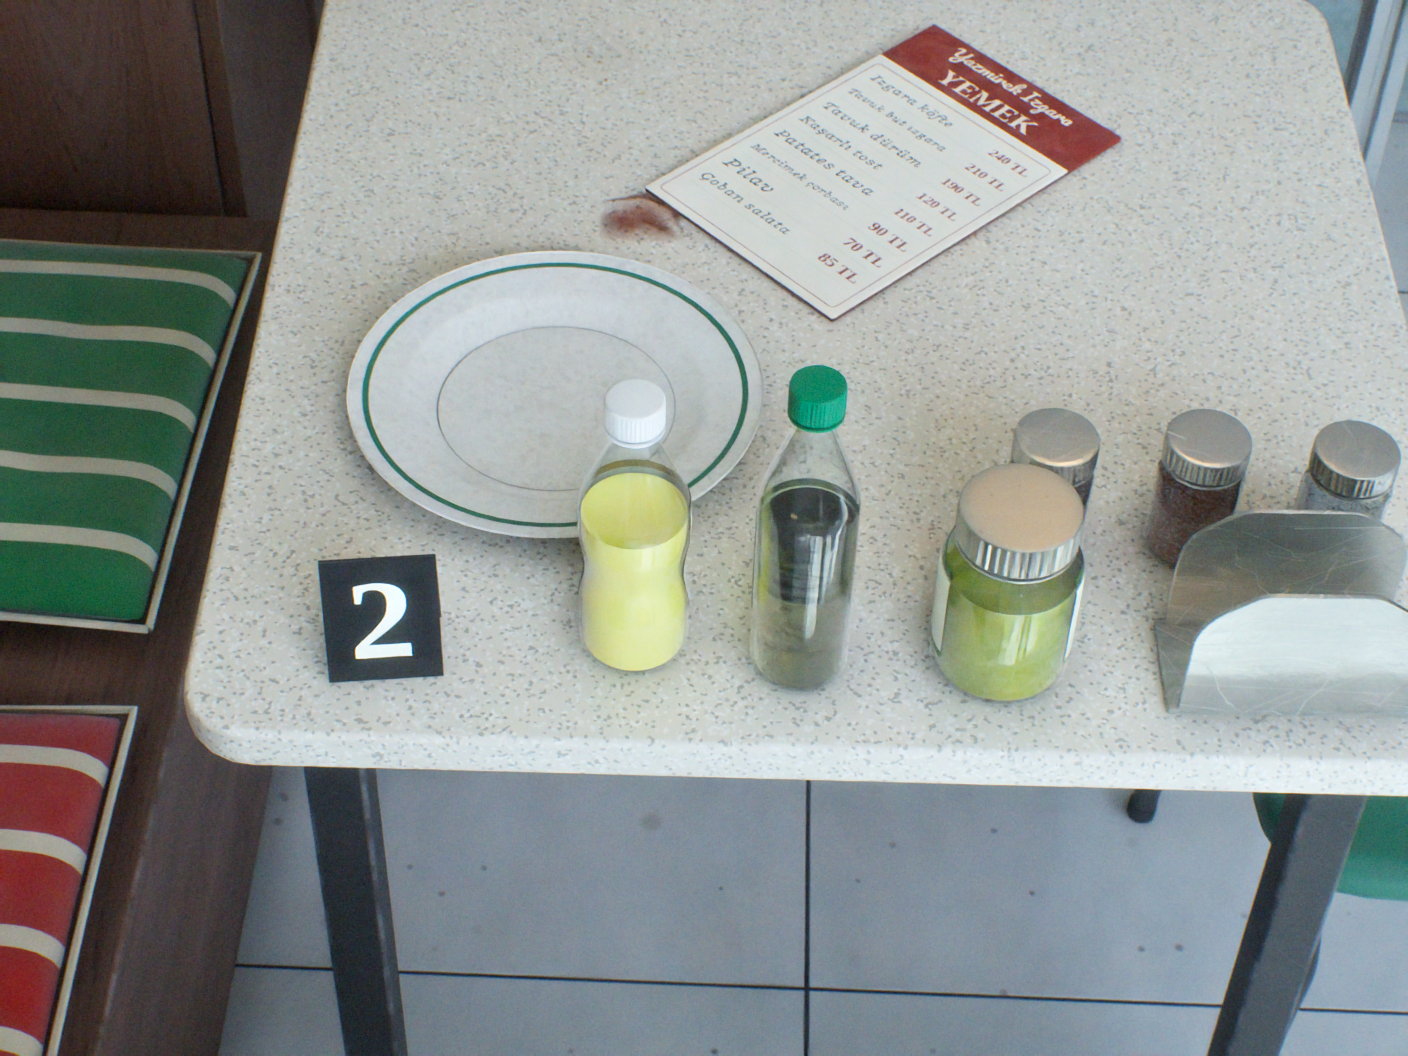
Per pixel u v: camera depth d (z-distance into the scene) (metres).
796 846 2.190
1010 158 1.649
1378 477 1.343
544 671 1.343
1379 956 2.126
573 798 2.220
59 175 2.140
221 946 2.027
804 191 1.620
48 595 1.758
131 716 1.697
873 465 1.456
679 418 1.470
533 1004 2.073
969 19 1.762
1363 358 1.529
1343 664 1.304
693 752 1.313
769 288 1.560
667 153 1.650
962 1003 2.083
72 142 2.114
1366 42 2.092
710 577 1.392
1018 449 1.353
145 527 1.798
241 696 1.326
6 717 1.674
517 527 1.387
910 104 1.686
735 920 2.135
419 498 1.400
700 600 1.380
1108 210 1.621
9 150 2.122
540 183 1.626
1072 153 1.654
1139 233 1.606
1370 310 1.560
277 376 1.495
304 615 1.366
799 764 1.319
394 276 1.560
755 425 1.446
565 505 1.403
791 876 2.167
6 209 2.094
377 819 1.477
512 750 1.314
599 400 1.479
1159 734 1.323
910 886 2.163
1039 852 2.191
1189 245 1.599
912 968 2.106
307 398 1.483
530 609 1.373
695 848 2.185
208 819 1.954
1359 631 1.286
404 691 1.331
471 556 1.399
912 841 2.196
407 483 1.408
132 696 1.739
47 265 1.977
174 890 1.840
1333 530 1.318
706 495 1.436
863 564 1.402
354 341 1.518
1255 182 1.645
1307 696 1.322
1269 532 1.319
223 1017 2.047
